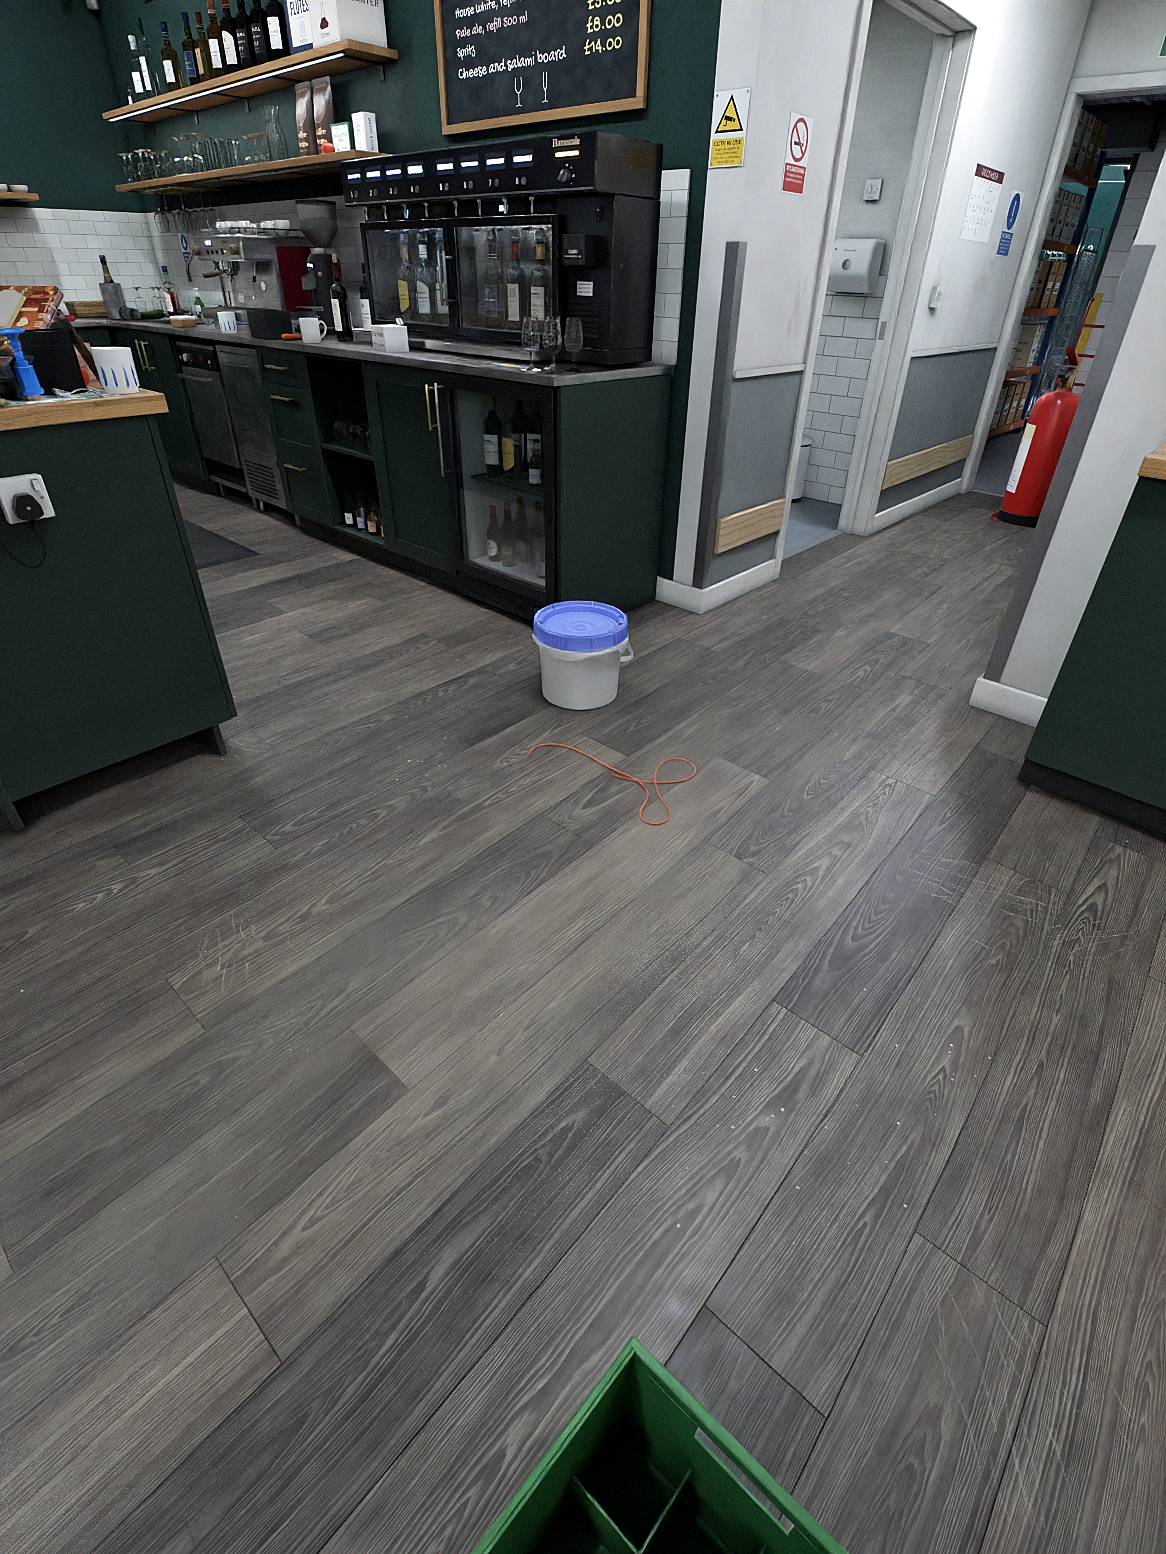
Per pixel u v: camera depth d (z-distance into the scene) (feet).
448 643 9.270
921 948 5.215
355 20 9.452
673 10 7.382
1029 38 10.938
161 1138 3.951
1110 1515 2.781
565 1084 4.283
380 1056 4.406
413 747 7.250
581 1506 2.643
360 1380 3.101
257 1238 3.554
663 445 9.427
